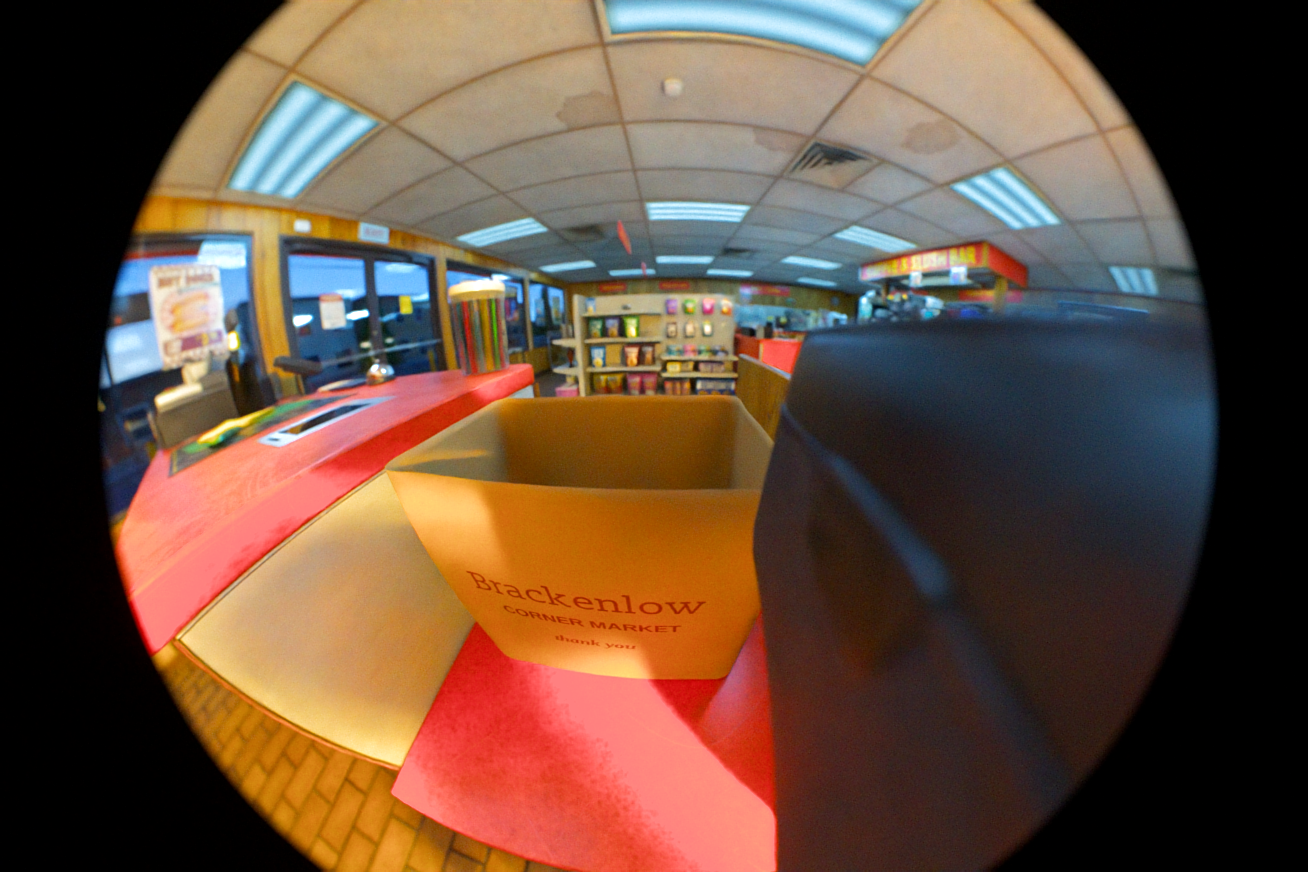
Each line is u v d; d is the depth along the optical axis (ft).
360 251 4.388
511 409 1.003
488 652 0.771
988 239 4.129
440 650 0.653
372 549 0.507
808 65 1.652
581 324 9.786
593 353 9.928
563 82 2.219
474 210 6.007
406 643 0.519
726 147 4.229
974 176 2.235
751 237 10.565
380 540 0.543
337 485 0.426
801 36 1.187
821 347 0.177
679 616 0.559
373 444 0.562
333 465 0.420
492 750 0.418
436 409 0.850
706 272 19.504
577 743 0.506
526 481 1.128
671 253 14.187
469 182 4.463
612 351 10.941
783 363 8.079
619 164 5.019
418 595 0.641
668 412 0.979
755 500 0.415
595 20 1.185
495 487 0.431
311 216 2.463
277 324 2.436
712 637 0.599
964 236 4.748
